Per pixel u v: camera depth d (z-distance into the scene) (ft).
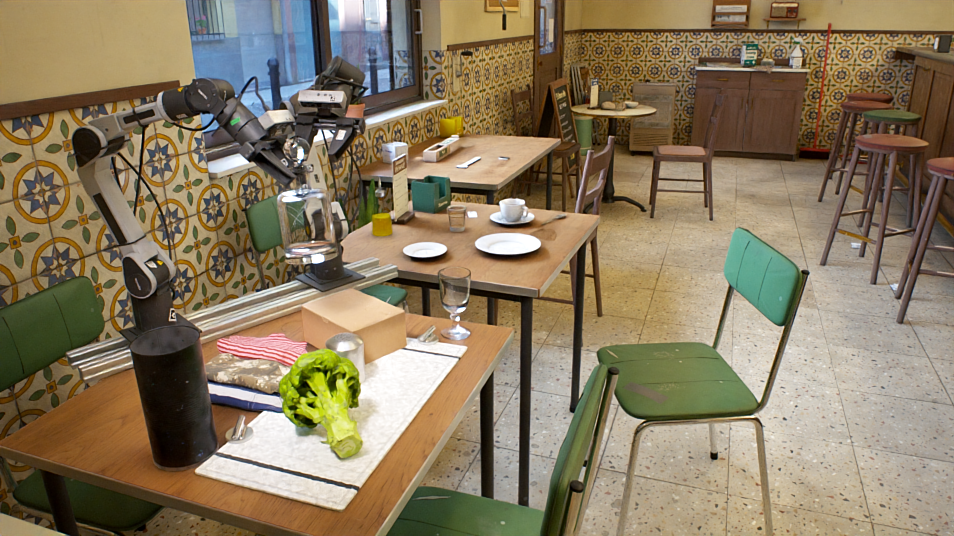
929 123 16.843
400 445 3.584
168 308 4.567
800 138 22.587
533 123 17.285
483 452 5.093
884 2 20.510
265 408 3.862
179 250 7.026
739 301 11.330
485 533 4.293
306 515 3.083
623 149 23.892
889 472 7.060
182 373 3.252
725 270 6.474
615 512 6.596
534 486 6.986
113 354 4.375
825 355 9.506
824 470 7.122
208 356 4.551
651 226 15.340
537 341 10.079
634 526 6.408
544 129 18.266
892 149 11.345
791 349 9.696
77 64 5.664
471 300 11.551
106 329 6.249
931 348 9.633
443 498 4.628
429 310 8.655
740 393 5.841
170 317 4.591
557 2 20.537
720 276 12.407
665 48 23.194
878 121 14.501
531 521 4.406
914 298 11.317
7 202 5.220
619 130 24.644
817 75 21.807
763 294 5.699
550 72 20.677
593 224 7.259
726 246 13.974
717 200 17.355
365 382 4.177
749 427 7.899
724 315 6.622
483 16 14.661
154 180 6.607
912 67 20.791
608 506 6.679
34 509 4.688
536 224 7.275
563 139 17.419
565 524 3.041
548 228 7.135
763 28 21.930
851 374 8.994
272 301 5.347
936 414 8.054
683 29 22.762
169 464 3.377
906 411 8.132
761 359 9.436
